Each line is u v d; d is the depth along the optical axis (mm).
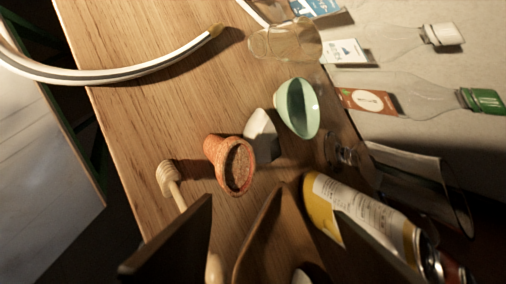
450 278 188
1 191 172
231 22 289
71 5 177
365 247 55
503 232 258
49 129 202
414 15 263
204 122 210
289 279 198
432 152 297
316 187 234
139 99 181
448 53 248
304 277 192
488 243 255
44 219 180
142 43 202
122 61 185
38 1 830
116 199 749
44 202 183
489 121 239
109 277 668
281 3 393
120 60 184
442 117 274
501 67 218
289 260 205
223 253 176
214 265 85
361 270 60
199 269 66
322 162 294
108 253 687
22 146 188
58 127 207
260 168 229
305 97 283
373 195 359
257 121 225
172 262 50
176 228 55
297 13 310
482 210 267
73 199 195
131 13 206
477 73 234
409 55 281
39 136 197
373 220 183
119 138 162
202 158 195
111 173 768
